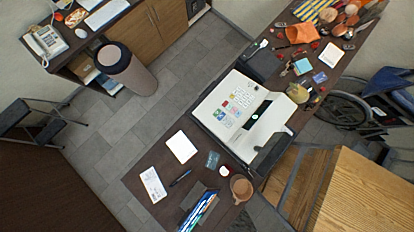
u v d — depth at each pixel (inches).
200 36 71.52
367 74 45.12
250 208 55.57
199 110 22.12
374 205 21.40
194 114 22.04
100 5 39.95
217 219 23.65
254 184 24.88
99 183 56.60
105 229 47.81
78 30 36.61
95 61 39.24
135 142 60.19
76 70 43.66
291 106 18.88
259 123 18.21
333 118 63.69
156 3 45.61
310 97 27.28
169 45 66.70
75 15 38.34
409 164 50.02
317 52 30.65
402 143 53.71
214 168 25.32
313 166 28.28
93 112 62.60
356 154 23.01
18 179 40.16
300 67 28.12
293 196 39.72
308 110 27.85
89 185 56.38
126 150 59.45
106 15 38.47
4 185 36.66
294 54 29.68
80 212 46.13
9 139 44.36
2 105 45.00
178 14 56.87
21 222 33.71
